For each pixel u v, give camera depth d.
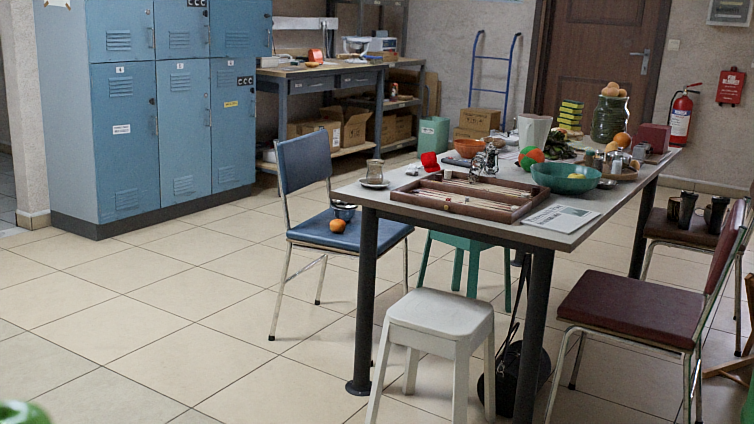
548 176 2.321
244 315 3.015
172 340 2.764
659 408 2.475
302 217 4.409
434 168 2.568
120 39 3.619
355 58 5.563
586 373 2.688
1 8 3.611
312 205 4.678
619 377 2.672
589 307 2.110
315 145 2.818
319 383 2.514
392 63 5.866
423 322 2.062
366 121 5.984
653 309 2.122
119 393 2.383
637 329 2.000
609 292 2.233
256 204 4.630
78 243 3.750
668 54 5.525
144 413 2.278
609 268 3.819
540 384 2.435
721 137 5.452
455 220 2.034
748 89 5.282
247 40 4.282
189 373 2.532
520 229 1.964
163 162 4.033
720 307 3.380
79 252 3.624
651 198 3.348
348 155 6.258
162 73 3.899
